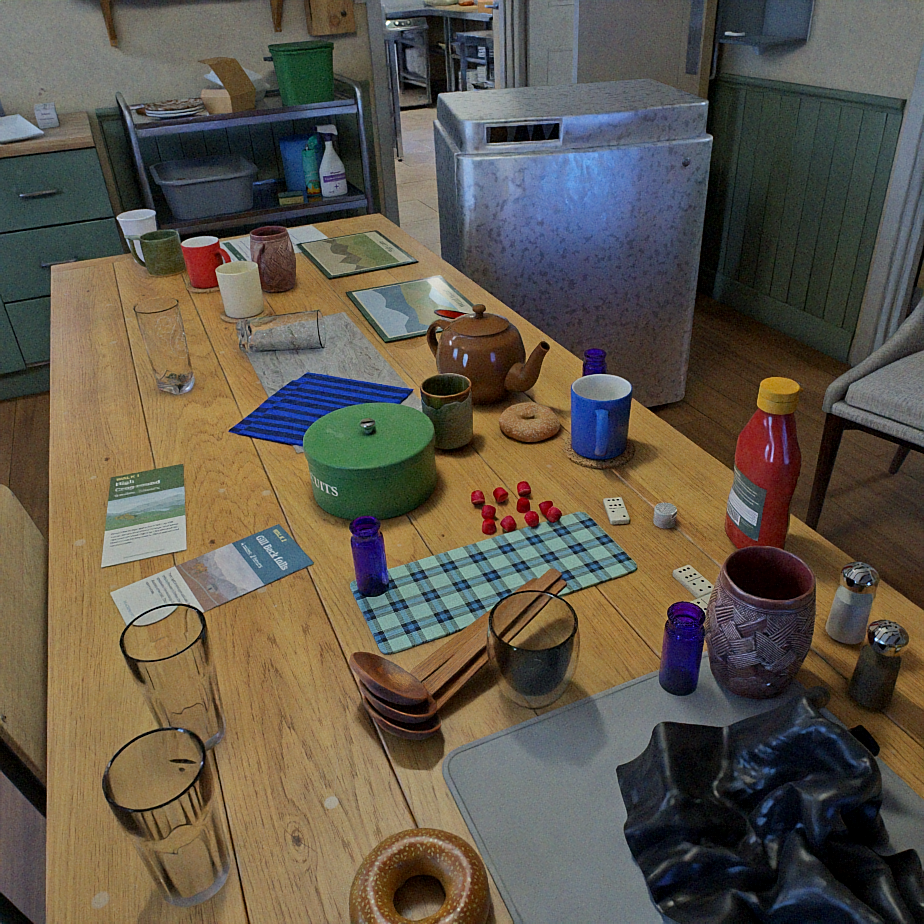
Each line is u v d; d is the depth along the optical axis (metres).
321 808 0.684
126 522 1.049
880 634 0.706
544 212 2.333
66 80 3.152
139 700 0.795
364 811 0.679
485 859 0.636
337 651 0.838
